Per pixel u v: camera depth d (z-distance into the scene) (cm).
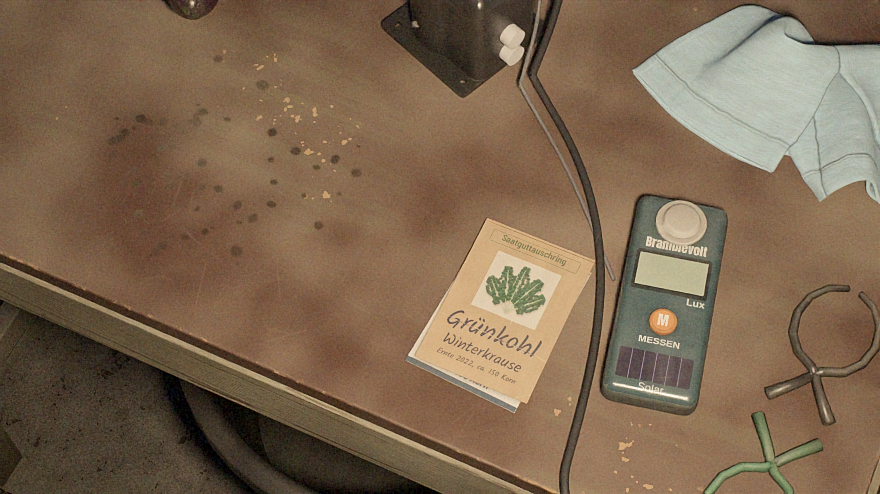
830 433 97.5
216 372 104.6
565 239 104.7
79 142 109.1
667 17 113.8
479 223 105.4
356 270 103.7
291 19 114.2
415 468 102.8
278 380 101.2
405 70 111.8
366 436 101.9
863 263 103.4
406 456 101.6
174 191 107.0
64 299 106.1
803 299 101.7
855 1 114.2
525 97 109.3
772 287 102.7
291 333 101.5
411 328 101.6
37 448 183.6
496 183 107.0
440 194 106.6
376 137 109.0
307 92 111.0
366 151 108.4
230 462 149.8
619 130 109.0
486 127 109.3
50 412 185.9
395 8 114.6
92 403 186.3
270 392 103.1
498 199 106.3
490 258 103.4
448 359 99.8
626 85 110.8
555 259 103.3
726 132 108.0
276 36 113.5
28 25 114.3
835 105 107.5
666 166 107.4
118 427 184.8
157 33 113.7
